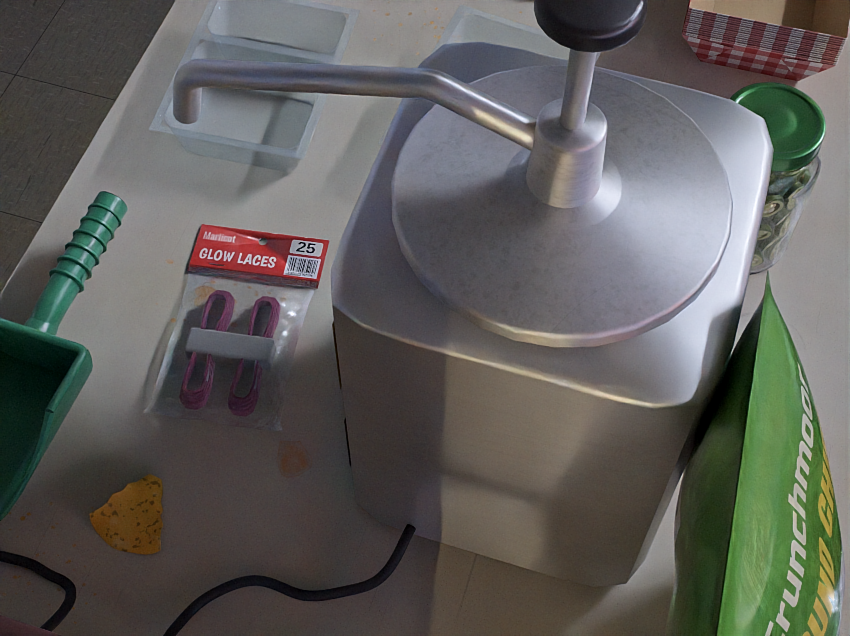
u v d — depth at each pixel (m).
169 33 1.069
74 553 0.818
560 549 0.753
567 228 0.607
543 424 0.623
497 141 0.639
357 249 0.621
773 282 0.932
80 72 2.385
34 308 0.870
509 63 0.687
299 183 0.982
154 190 0.979
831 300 0.923
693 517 0.566
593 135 0.578
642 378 0.581
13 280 0.933
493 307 0.590
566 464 0.653
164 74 1.044
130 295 0.926
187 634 0.790
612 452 0.627
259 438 0.863
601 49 0.508
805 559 0.556
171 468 0.851
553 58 0.690
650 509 0.686
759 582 0.526
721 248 0.609
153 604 0.800
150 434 0.865
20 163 2.266
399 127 0.663
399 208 0.621
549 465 0.661
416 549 0.820
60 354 0.859
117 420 0.871
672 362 0.586
